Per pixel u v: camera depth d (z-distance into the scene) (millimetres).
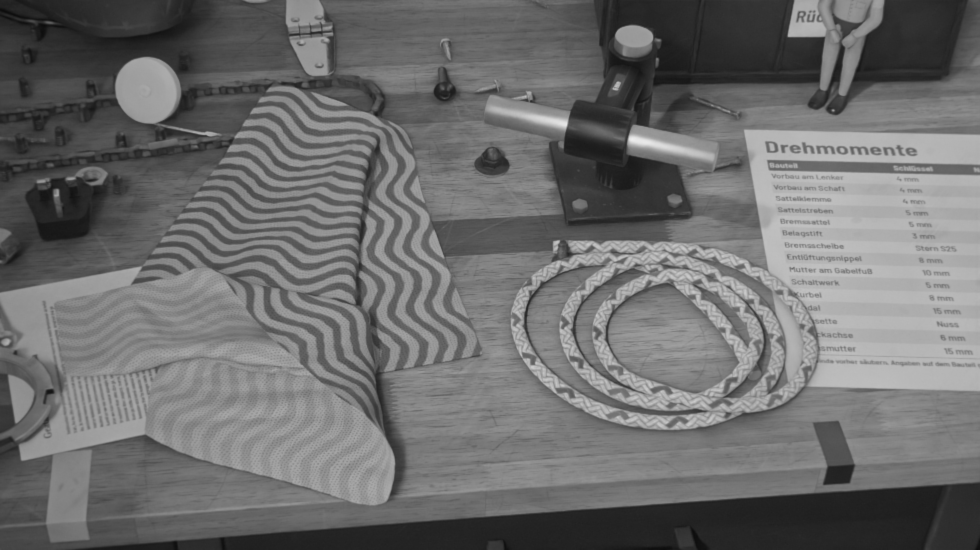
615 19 1387
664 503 1137
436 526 1176
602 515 1190
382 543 1182
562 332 1203
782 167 1364
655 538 1217
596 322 1211
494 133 1386
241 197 1313
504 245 1283
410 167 1347
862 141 1392
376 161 1350
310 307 1190
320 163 1347
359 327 1181
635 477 1116
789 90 1442
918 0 1392
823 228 1309
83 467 1107
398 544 1185
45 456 1114
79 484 1097
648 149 1176
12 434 1106
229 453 1119
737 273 1268
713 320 1221
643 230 1301
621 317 1229
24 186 1316
